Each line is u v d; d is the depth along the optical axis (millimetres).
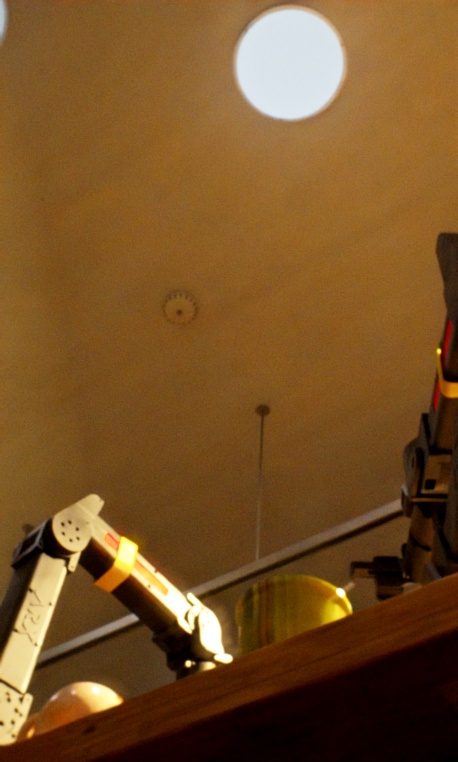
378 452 3749
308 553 2865
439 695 579
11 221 3212
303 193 3085
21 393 3671
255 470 3847
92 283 3344
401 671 566
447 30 2744
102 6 2760
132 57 2846
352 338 3423
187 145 3007
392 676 570
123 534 4124
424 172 3016
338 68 2768
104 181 3101
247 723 609
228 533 4082
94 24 2793
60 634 4581
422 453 844
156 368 3558
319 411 3639
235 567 4212
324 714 598
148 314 3411
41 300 3401
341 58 2768
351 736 611
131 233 3213
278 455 3790
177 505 3996
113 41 2820
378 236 3165
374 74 2834
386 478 3831
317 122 2936
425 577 750
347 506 3941
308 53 2713
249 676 615
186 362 3533
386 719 597
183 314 3348
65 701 780
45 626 1016
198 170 3057
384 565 958
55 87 2917
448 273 682
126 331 3463
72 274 3327
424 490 840
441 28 2741
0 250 3284
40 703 4947
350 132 2949
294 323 3398
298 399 3609
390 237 3164
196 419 3700
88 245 3251
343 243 3189
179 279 3313
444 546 732
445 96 2862
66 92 2924
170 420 3711
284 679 594
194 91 2899
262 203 3116
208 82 2879
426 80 2836
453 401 774
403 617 572
